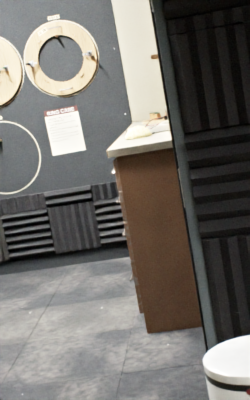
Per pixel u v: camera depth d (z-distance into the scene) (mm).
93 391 2747
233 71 1925
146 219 3155
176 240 3160
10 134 4590
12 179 4641
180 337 3137
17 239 4672
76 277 4388
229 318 2058
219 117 1959
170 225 3150
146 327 3242
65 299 3980
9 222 4672
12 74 4497
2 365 3172
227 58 1922
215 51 1911
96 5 4403
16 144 4598
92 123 4532
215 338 2092
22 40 4479
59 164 4597
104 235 4616
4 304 4086
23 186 4642
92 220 4603
